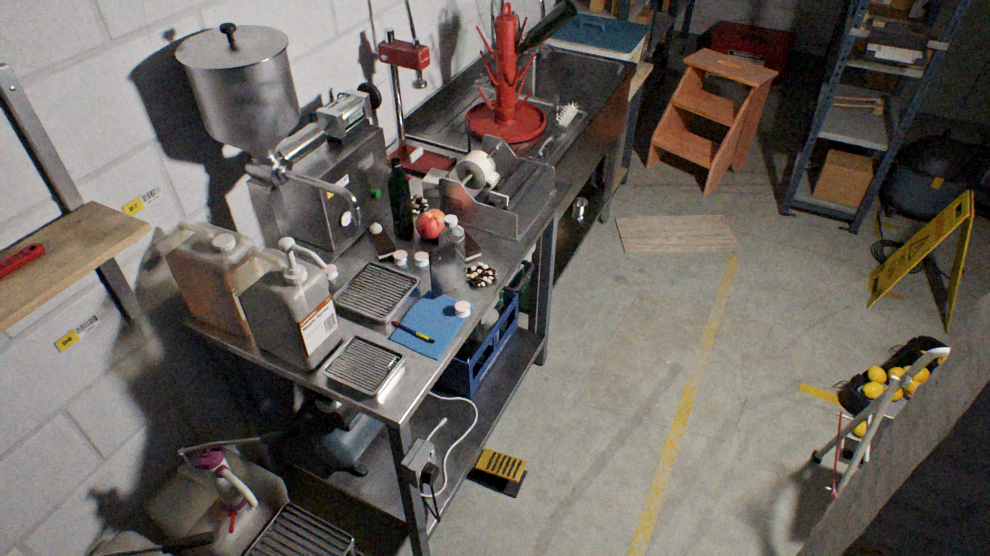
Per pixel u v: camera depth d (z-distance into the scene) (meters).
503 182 1.945
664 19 4.222
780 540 2.081
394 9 2.059
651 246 3.207
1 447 1.301
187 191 1.530
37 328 1.295
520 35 2.206
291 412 2.232
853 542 1.322
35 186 1.204
